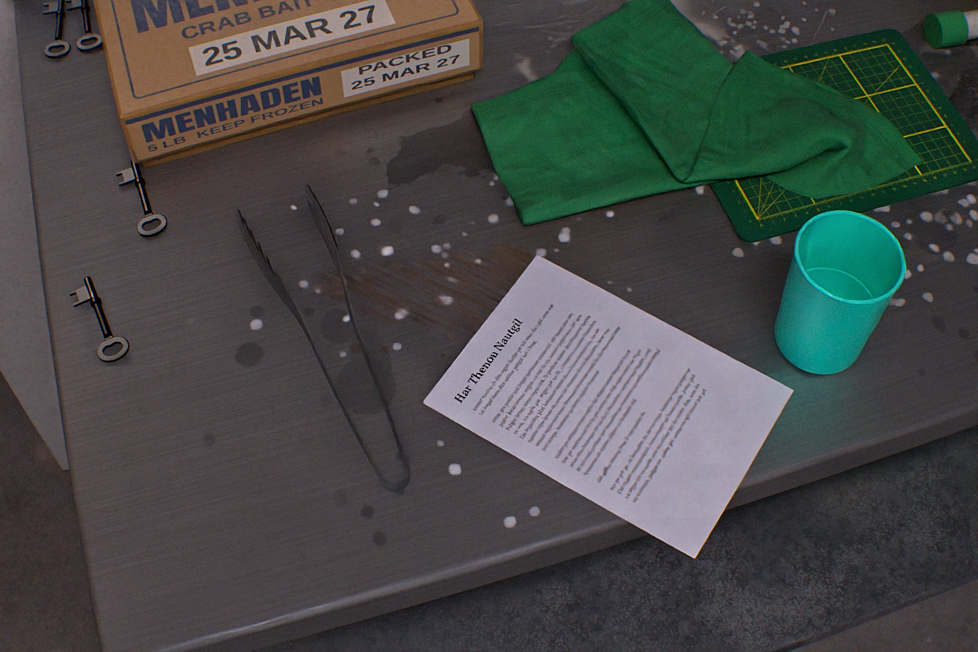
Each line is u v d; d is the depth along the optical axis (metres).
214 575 0.773
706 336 0.869
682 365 0.854
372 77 0.956
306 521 0.794
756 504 1.471
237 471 0.813
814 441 0.822
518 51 1.024
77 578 1.695
